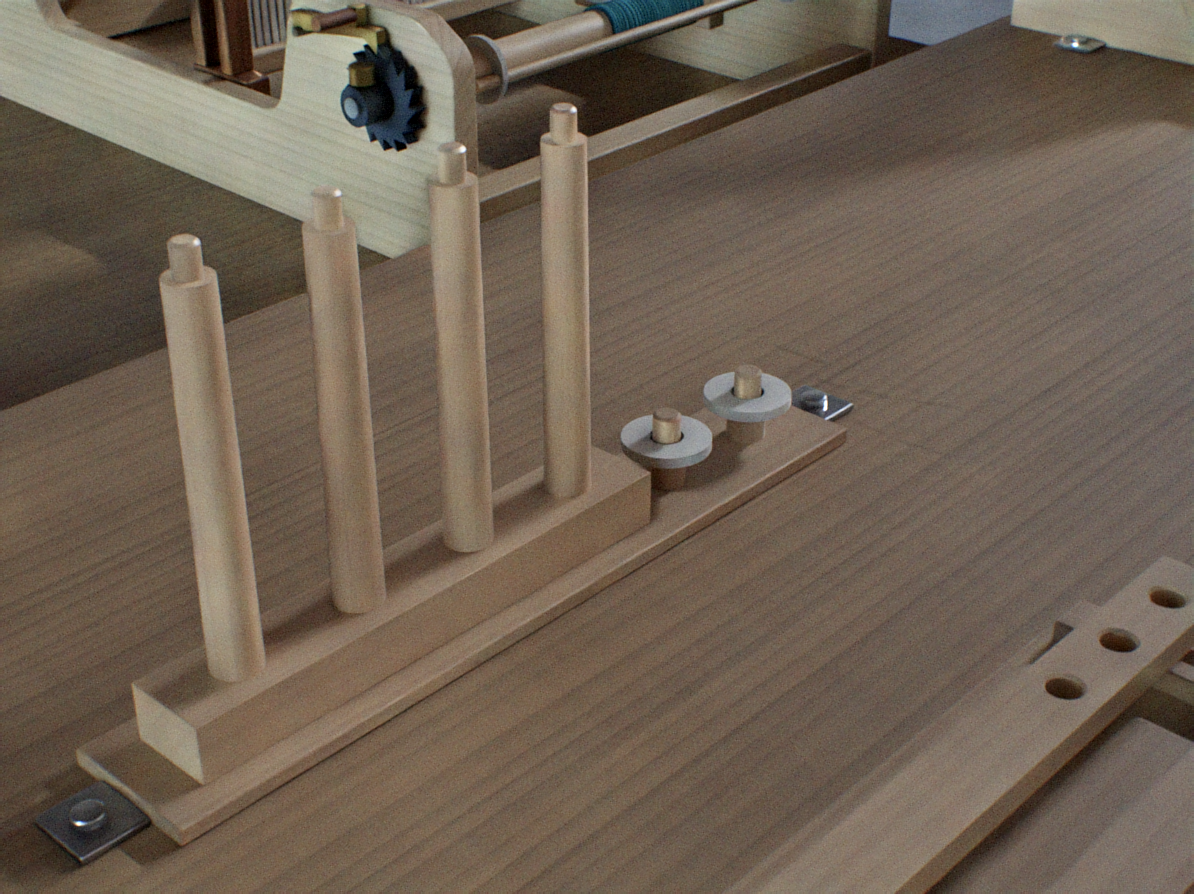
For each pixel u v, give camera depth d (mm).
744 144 945
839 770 506
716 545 607
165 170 1244
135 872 471
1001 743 479
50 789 500
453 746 515
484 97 1097
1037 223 850
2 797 497
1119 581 588
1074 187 890
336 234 470
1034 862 465
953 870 463
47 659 552
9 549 606
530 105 1362
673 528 605
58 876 470
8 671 547
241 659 497
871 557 601
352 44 1061
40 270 1098
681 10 1191
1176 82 1029
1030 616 571
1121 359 727
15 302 1058
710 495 624
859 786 491
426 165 1055
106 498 635
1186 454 660
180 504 631
